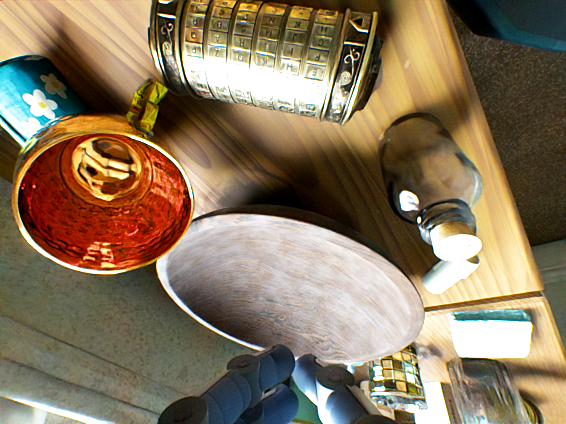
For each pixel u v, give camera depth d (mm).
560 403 397
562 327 847
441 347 362
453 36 125
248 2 109
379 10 122
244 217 150
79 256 141
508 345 288
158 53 116
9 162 281
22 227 107
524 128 758
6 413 247
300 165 194
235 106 174
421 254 230
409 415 616
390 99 148
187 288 271
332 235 143
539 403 415
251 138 188
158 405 343
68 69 184
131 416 300
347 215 218
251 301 317
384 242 230
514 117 745
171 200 198
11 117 163
